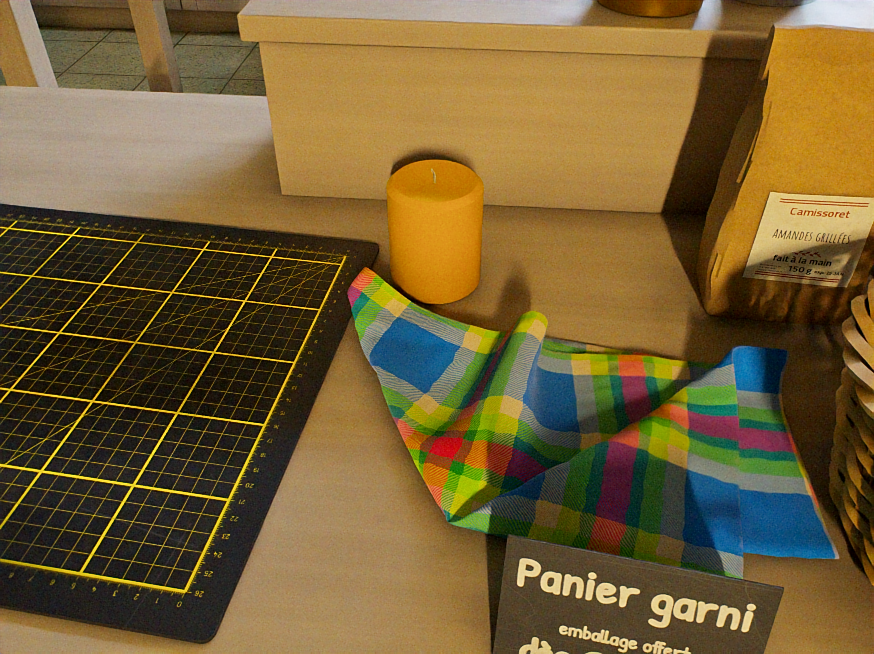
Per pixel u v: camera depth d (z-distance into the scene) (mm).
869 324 332
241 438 407
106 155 652
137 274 518
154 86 1780
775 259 453
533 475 380
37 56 1262
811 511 374
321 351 460
